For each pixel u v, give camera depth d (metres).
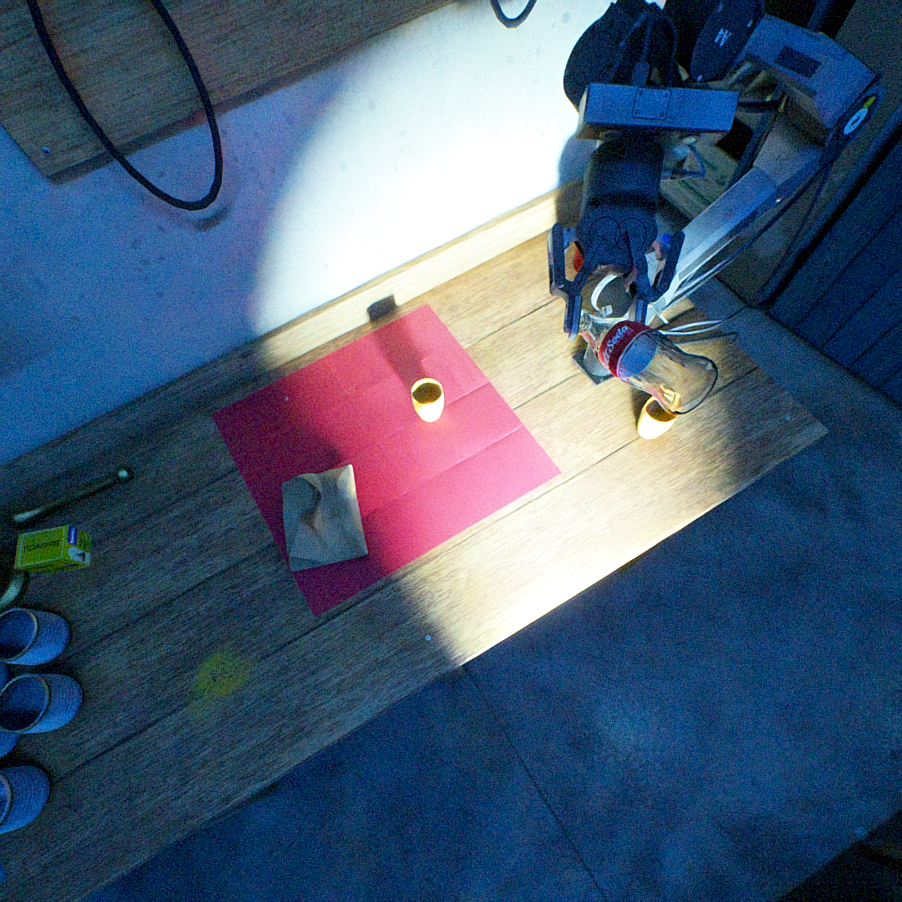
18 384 0.655
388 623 0.678
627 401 0.773
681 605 1.507
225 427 0.806
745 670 1.432
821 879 1.251
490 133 0.712
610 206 0.436
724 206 0.593
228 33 0.470
